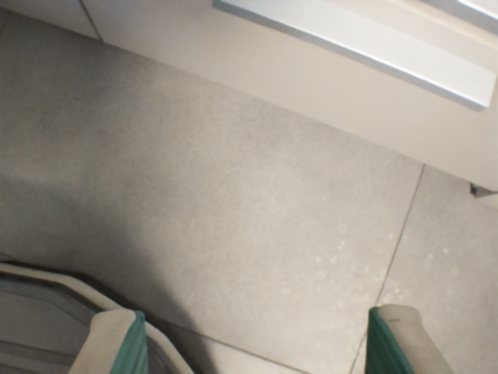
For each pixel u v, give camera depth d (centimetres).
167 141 83.9
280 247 83.1
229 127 84.4
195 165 83.8
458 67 42.0
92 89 84.3
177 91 84.6
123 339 14.9
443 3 30.7
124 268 82.2
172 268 82.4
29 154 83.2
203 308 82.0
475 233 84.0
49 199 82.7
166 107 84.4
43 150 83.3
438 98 51.6
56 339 55.6
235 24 53.0
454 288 83.1
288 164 84.1
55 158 83.3
